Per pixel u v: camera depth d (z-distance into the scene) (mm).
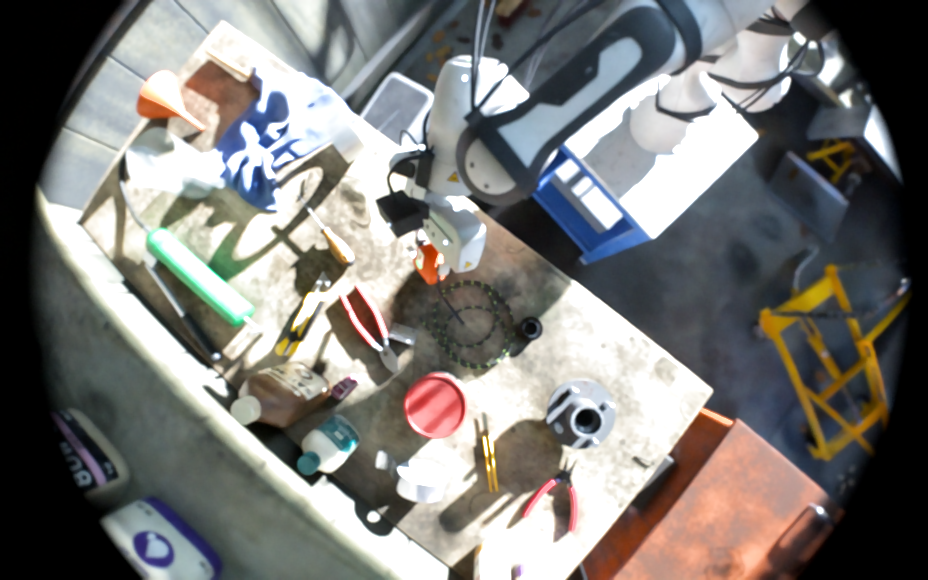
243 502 312
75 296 331
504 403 760
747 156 1679
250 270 797
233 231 804
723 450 764
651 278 1656
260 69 788
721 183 1674
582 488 743
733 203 1666
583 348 763
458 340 772
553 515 741
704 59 636
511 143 390
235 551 308
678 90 747
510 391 761
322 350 780
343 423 741
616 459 745
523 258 779
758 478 756
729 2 308
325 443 645
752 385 1606
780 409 1593
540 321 756
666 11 320
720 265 1649
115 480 292
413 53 1766
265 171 773
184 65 840
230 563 308
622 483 741
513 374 764
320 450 625
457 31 1767
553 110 369
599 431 668
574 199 1408
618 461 744
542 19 1758
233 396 761
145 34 746
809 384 1595
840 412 1577
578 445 711
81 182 829
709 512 755
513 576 717
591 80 349
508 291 775
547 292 773
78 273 343
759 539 745
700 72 701
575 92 357
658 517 777
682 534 754
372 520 726
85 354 326
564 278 774
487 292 772
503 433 756
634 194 962
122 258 811
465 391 764
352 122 810
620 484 741
